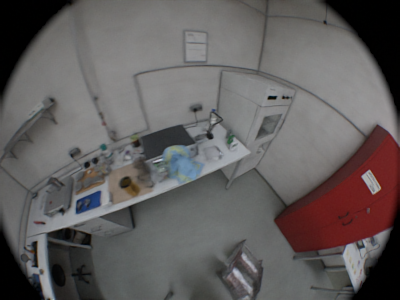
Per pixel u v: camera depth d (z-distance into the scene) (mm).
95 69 503
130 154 1087
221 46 794
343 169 546
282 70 869
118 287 743
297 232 987
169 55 721
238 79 890
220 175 1987
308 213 828
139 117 1041
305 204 893
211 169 969
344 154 567
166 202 1666
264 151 1680
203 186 1851
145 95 910
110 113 846
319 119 748
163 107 1094
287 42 584
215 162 1018
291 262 935
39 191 650
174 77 904
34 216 417
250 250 1179
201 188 1828
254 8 402
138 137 1201
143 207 1593
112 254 1057
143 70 729
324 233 610
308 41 385
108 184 846
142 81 799
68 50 240
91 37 289
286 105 982
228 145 1165
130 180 717
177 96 1072
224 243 1277
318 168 918
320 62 431
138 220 1454
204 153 1089
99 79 581
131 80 743
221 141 1205
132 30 419
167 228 1412
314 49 394
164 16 416
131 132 1111
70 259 758
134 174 924
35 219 403
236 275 656
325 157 802
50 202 515
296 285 655
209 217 1524
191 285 909
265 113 913
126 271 937
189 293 831
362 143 343
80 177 826
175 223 1463
